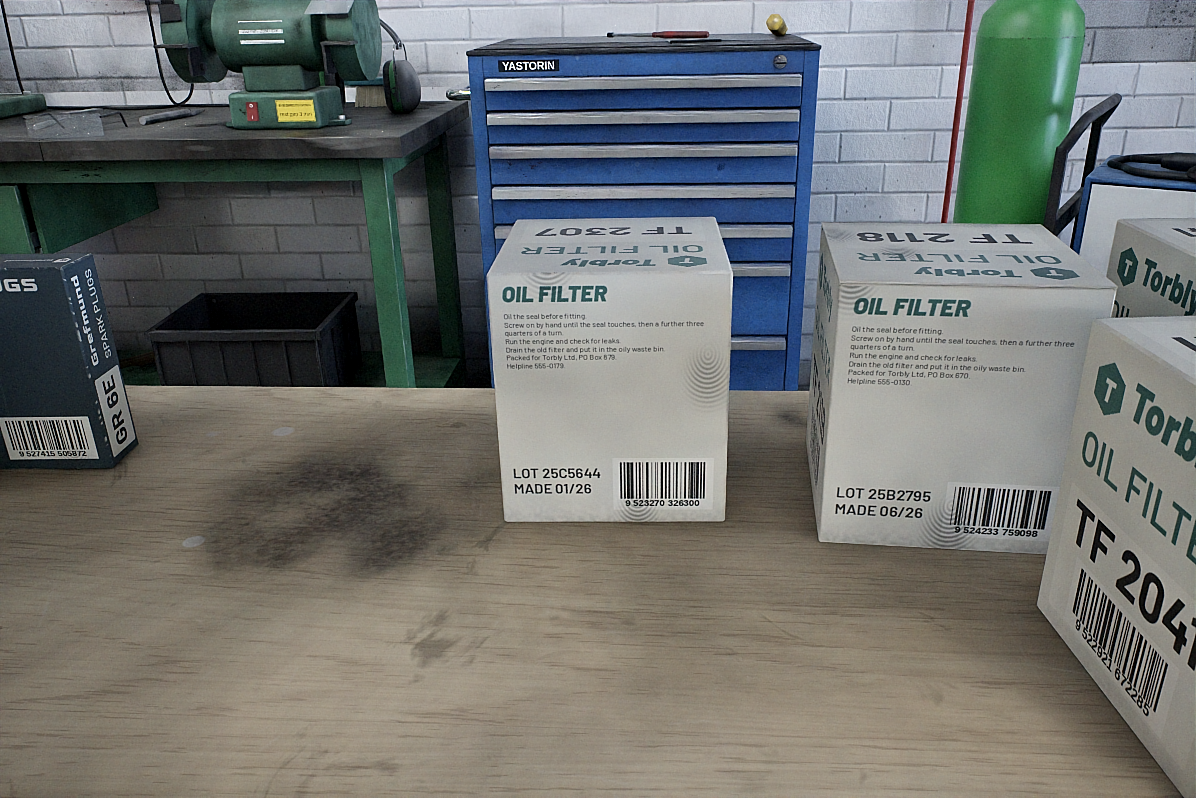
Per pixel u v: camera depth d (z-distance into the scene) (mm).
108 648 314
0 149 1798
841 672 296
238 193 2467
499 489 409
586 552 362
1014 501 347
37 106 2240
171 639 318
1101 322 280
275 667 303
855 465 350
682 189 1878
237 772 263
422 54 2297
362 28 1797
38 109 2244
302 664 304
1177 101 2222
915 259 347
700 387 357
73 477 428
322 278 2544
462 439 456
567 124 1868
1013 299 318
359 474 425
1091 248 1801
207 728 279
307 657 308
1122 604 272
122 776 262
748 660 302
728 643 310
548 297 345
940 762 261
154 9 2298
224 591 343
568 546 366
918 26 2196
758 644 309
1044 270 330
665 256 359
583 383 358
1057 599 310
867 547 361
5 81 2392
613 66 1823
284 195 2460
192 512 396
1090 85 2221
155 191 2364
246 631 321
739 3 2203
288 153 1763
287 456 443
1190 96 2216
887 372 334
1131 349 264
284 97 1831
